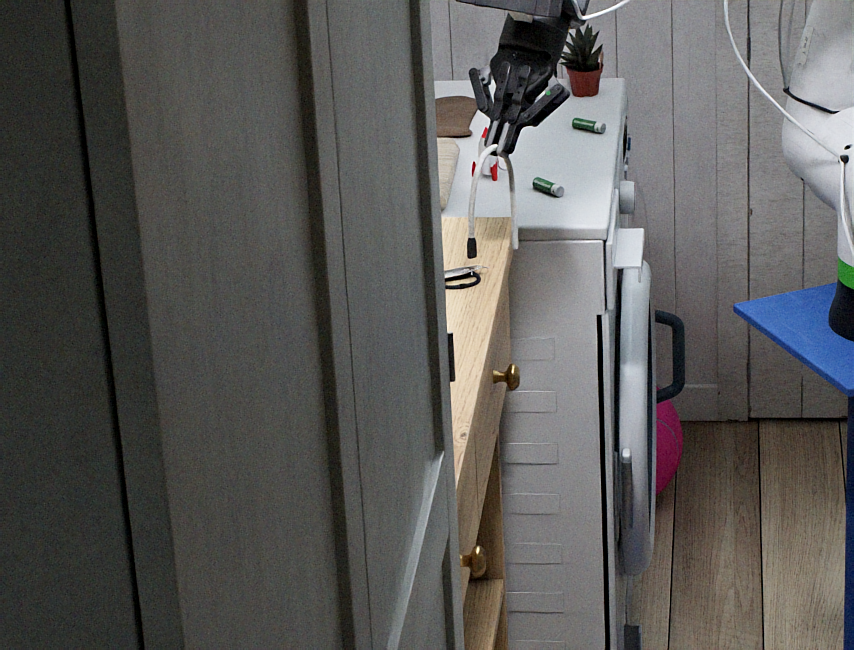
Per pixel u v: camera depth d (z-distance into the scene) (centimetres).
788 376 439.9
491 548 318.5
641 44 419.5
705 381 443.9
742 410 443.9
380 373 170.6
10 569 105.1
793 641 374.6
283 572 133.7
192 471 107.6
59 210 98.0
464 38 422.6
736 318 436.7
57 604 105.5
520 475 321.8
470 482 260.6
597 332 312.3
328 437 148.1
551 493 322.4
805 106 313.2
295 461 137.4
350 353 152.1
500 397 294.4
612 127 340.0
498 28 421.2
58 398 101.4
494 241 295.1
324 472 147.2
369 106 165.7
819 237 428.7
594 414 317.0
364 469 157.7
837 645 372.9
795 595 387.2
